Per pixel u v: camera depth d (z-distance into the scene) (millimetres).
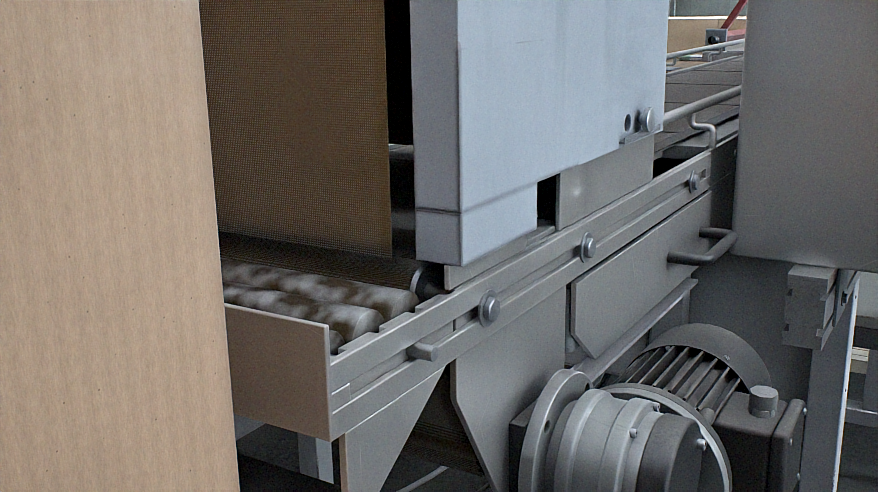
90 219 273
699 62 4442
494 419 603
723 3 9391
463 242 522
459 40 491
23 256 255
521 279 613
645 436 604
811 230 972
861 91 915
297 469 2453
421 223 531
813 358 1373
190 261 310
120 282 286
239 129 587
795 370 1429
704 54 2604
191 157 304
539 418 620
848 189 943
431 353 488
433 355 490
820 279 940
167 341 305
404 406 492
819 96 936
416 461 2483
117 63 274
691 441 620
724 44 2205
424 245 534
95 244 276
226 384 333
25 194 254
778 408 737
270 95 567
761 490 708
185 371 314
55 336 268
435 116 509
